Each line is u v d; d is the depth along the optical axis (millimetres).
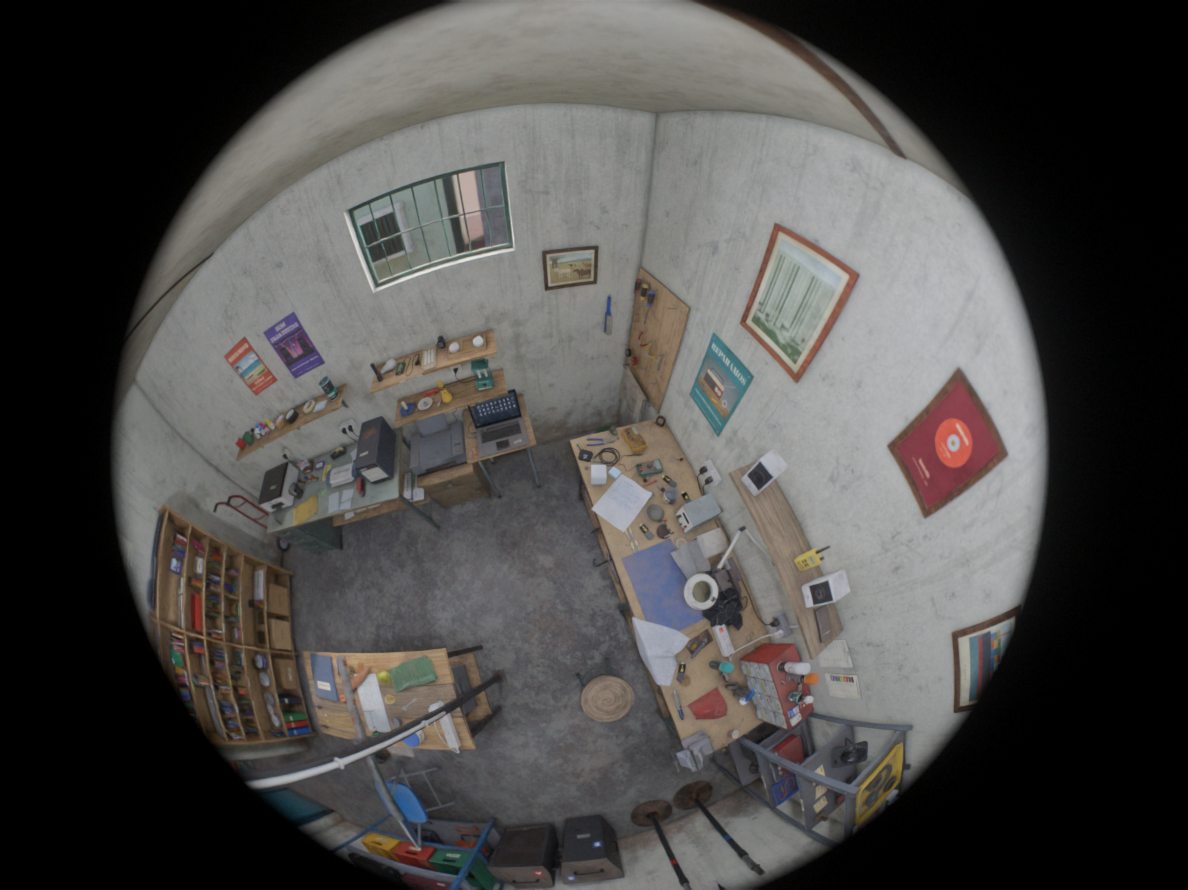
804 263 558
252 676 746
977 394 159
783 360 799
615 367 2207
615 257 1420
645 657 1147
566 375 2124
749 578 1262
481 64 174
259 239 474
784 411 872
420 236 3867
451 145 654
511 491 2475
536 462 2633
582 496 2381
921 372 322
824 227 428
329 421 1605
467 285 1306
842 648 614
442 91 268
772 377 885
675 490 1523
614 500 1555
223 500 1226
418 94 236
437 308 1348
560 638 1827
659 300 1432
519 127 672
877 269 340
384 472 1615
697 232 946
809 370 709
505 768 1190
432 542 2199
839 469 671
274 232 513
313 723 1001
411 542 2187
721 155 584
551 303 1579
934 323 239
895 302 332
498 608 1937
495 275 1316
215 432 996
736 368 1064
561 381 2160
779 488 968
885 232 257
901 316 330
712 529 1452
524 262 1306
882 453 498
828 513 737
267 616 1347
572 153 846
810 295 593
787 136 313
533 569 2114
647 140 817
